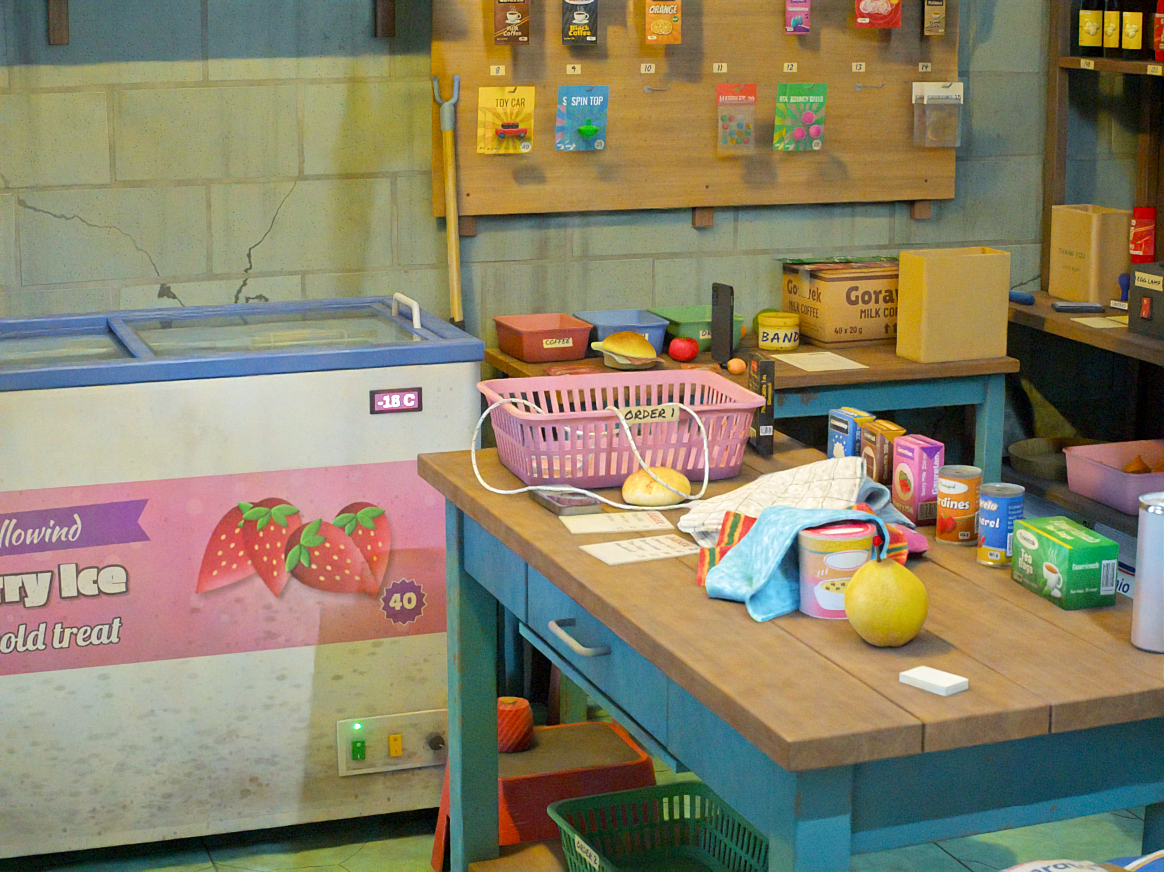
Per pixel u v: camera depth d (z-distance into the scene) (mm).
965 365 4007
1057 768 2088
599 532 2619
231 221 3947
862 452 2774
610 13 4093
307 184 3984
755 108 4239
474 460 2859
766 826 2065
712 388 3055
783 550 2265
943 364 3998
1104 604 2312
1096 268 4307
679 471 2871
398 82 4007
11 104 3760
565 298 4212
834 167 4325
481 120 4018
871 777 2012
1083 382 4679
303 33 3923
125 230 3880
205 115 3890
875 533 2310
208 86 3883
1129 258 4337
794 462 3004
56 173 3813
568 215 4182
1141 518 2138
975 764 2052
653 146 4178
